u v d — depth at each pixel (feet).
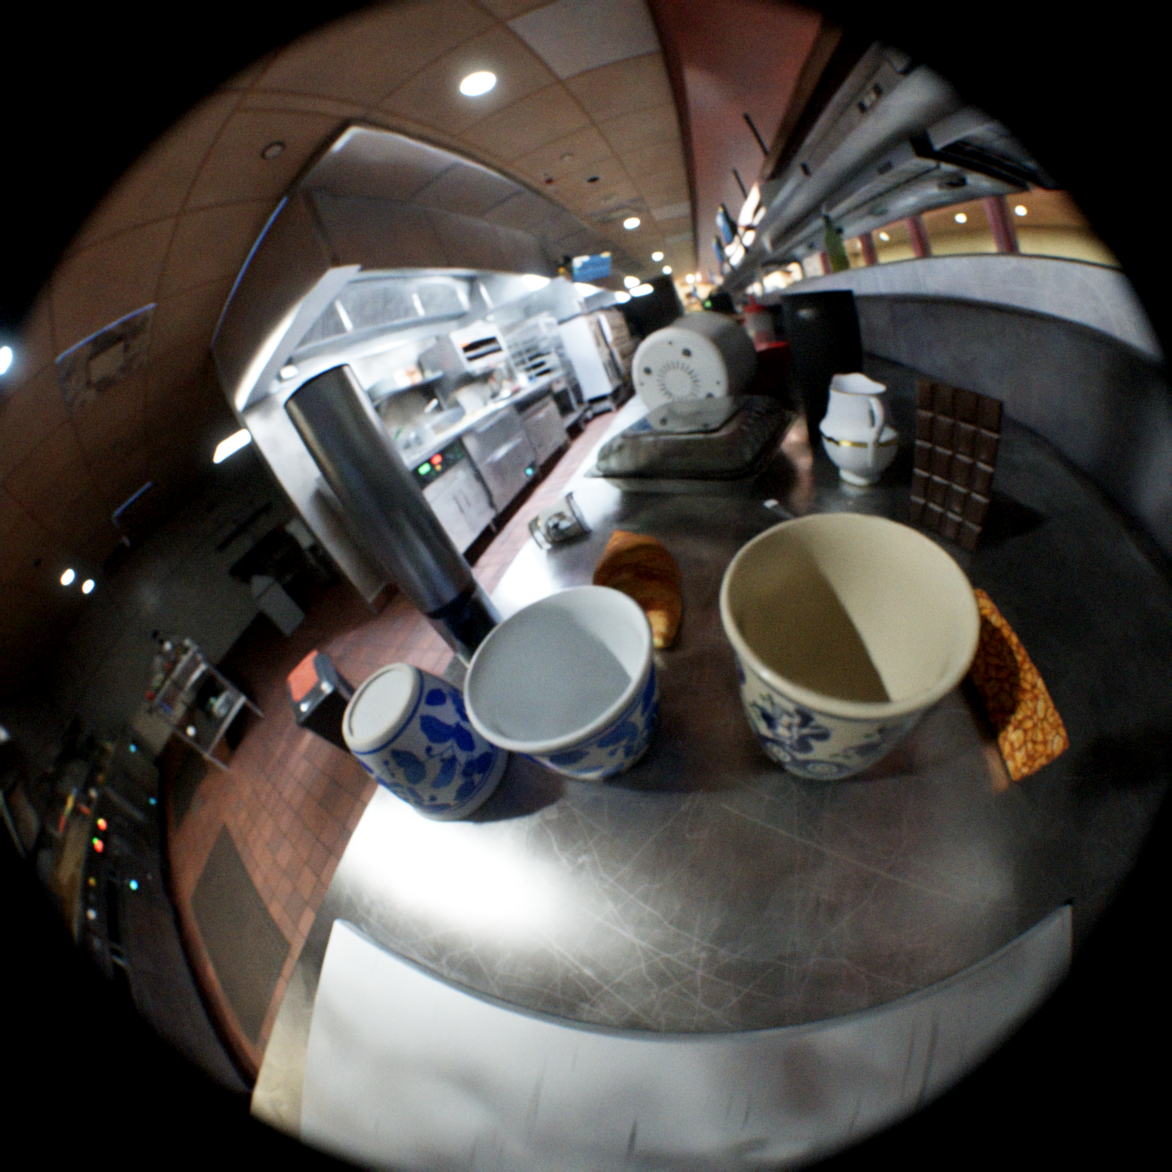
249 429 5.224
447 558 0.727
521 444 10.431
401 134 1.674
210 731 5.838
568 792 0.562
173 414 4.424
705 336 1.332
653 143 3.647
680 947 0.303
